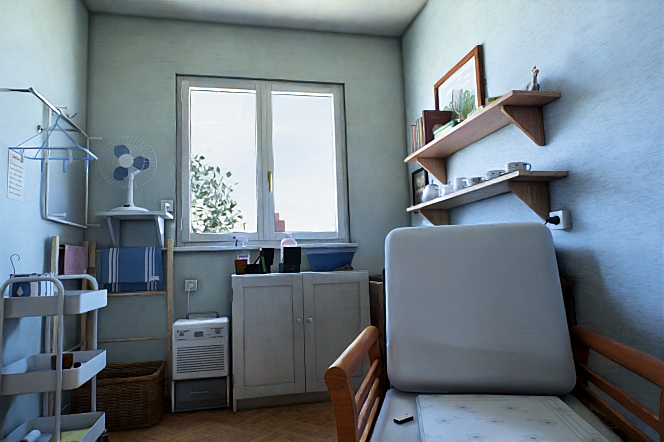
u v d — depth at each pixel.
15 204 1.900
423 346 1.211
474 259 1.269
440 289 1.259
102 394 2.211
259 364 2.474
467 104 2.405
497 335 1.179
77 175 2.651
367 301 2.636
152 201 2.864
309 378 2.516
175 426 2.241
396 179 3.244
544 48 1.821
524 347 1.154
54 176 2.313
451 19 2.594
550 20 1.785
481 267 1.256
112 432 2.188
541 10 1.836
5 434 1.794
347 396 0.873
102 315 2.730
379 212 3.189
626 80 1.443
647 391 1.383
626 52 1.441
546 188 1.801
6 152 1.831
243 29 3.116
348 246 3.067
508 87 2.064
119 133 2.865
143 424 2.240
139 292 2.789
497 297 1.216
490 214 2.223
